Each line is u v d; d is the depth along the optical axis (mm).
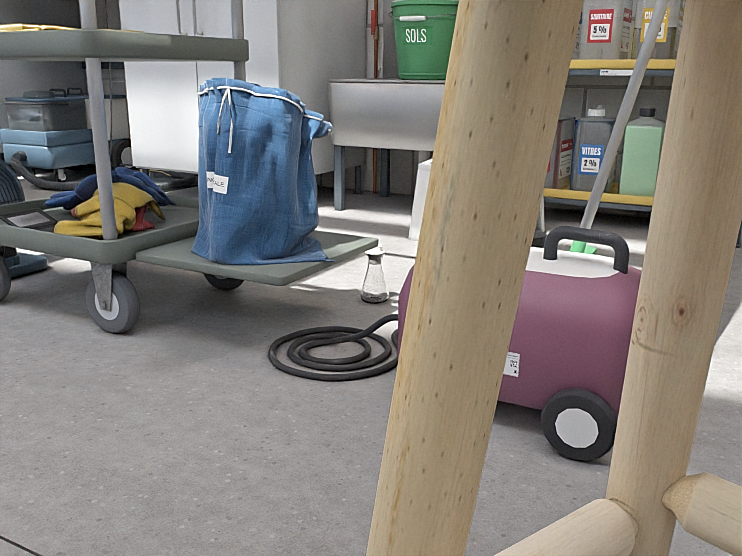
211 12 2502
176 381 1196
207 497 872
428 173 2169
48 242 1367
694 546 788
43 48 1246
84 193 1636
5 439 1005
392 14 2574
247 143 1216
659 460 562
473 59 333
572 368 954
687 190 479
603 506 583
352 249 1373
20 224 1501
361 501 866
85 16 1198
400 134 2458
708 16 438
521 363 988
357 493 882
